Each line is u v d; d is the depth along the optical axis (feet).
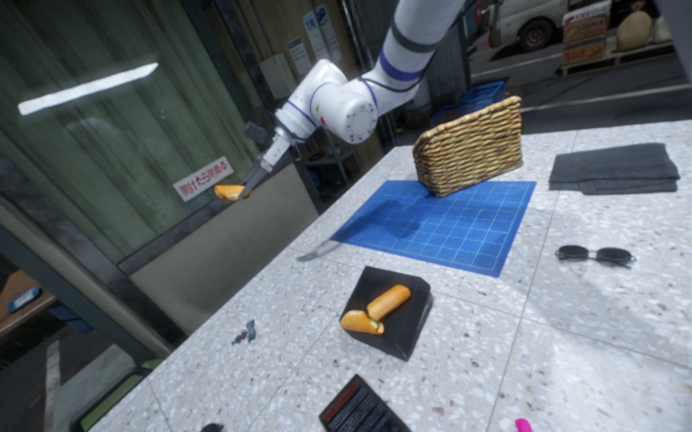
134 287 4.028
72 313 8.782
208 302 4.853
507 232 2.547
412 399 1.716
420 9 1.436
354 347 2.158
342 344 2.219
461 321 2.015
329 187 11.083
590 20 11.083
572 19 11.367
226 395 2.222
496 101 10.482
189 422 2.144
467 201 3.150
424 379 1.785
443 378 1.750
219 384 2.334
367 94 1.982
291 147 5.786
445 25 1.513
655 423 1.274
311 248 3.544
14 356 9.409
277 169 5.591
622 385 1.420
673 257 1.845
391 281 2.101
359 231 3.448
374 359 2.018
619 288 1.808
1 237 3.184
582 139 3.343
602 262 1.994
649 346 1.509
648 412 1.310
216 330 2.911
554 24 17.512
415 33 1.557
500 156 3.226
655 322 1.588
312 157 10.422
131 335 4.180
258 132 2.202
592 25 11.132
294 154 5.855
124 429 2.310
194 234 4.592
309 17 7.728
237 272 5.195
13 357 9.395
